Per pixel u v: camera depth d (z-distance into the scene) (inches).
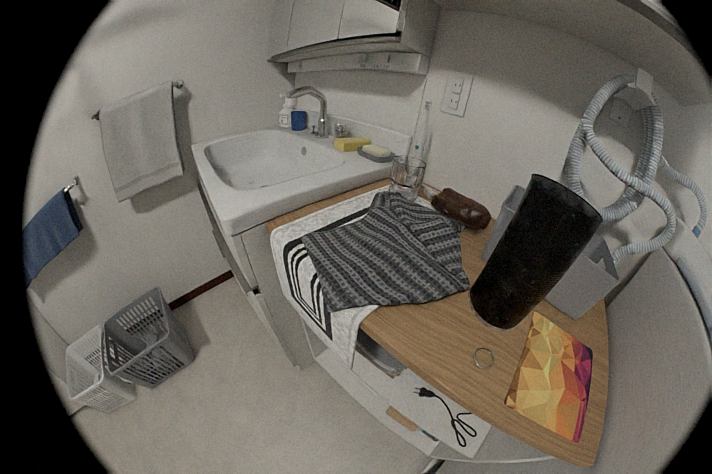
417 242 14.41
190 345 28.76
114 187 13.93
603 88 7.09
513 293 8.93
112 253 17.31
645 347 5.48
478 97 17.10
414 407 18.05
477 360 9.00
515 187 16.27
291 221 15.34
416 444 23.23
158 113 15.80
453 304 11.69
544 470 5.93
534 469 6.79
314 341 29.41
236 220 12.57
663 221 8.19
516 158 17.42
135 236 21.36
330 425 25.86
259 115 32.28
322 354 33.70
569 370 8.17
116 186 14.19
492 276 9.96
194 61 16.92
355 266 11.96
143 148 16.12
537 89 13.11
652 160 6.28
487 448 13.00
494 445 12.56
